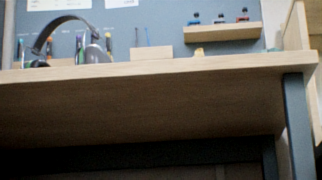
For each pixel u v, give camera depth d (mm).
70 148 1594
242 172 1615
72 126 1405
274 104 1308
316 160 1352
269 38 1747
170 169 1631
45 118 1331
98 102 1236
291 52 1085
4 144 1541
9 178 1654
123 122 1392
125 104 1258
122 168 1572
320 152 1292
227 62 1087
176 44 1741
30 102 1216
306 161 1053
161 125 1433
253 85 1177
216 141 1573
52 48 1765
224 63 1086
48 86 1127
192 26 1671
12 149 1598
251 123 1453
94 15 1793
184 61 1093
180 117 1373
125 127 1435
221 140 1573
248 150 1559
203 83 1151
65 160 1584
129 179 1630
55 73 1103
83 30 1778
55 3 1817
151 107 1288
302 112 1085
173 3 1789
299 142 1066
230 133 1539
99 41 1762
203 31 1666
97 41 1762
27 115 1302
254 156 1552
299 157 1057
